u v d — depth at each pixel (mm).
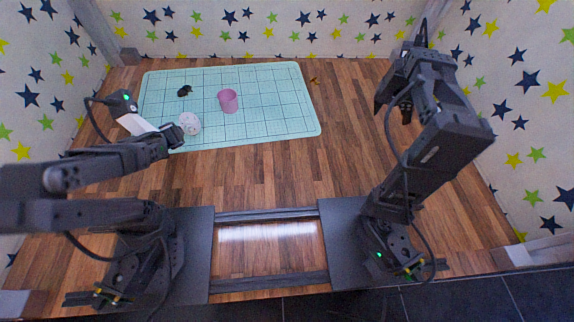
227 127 543
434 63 282
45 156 433
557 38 368
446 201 478
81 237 395
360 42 688
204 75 638
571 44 351
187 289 342
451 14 577
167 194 448
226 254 396
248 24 613
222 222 406
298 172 493
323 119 580
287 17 607
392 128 579
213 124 546
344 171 502
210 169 483
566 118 363
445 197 483
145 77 619
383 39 686
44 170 161
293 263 395
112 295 287
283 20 612
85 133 512
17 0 389
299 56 710
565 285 1181
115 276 285
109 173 213
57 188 161
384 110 612
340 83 660
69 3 497
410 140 561
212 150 509
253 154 510
